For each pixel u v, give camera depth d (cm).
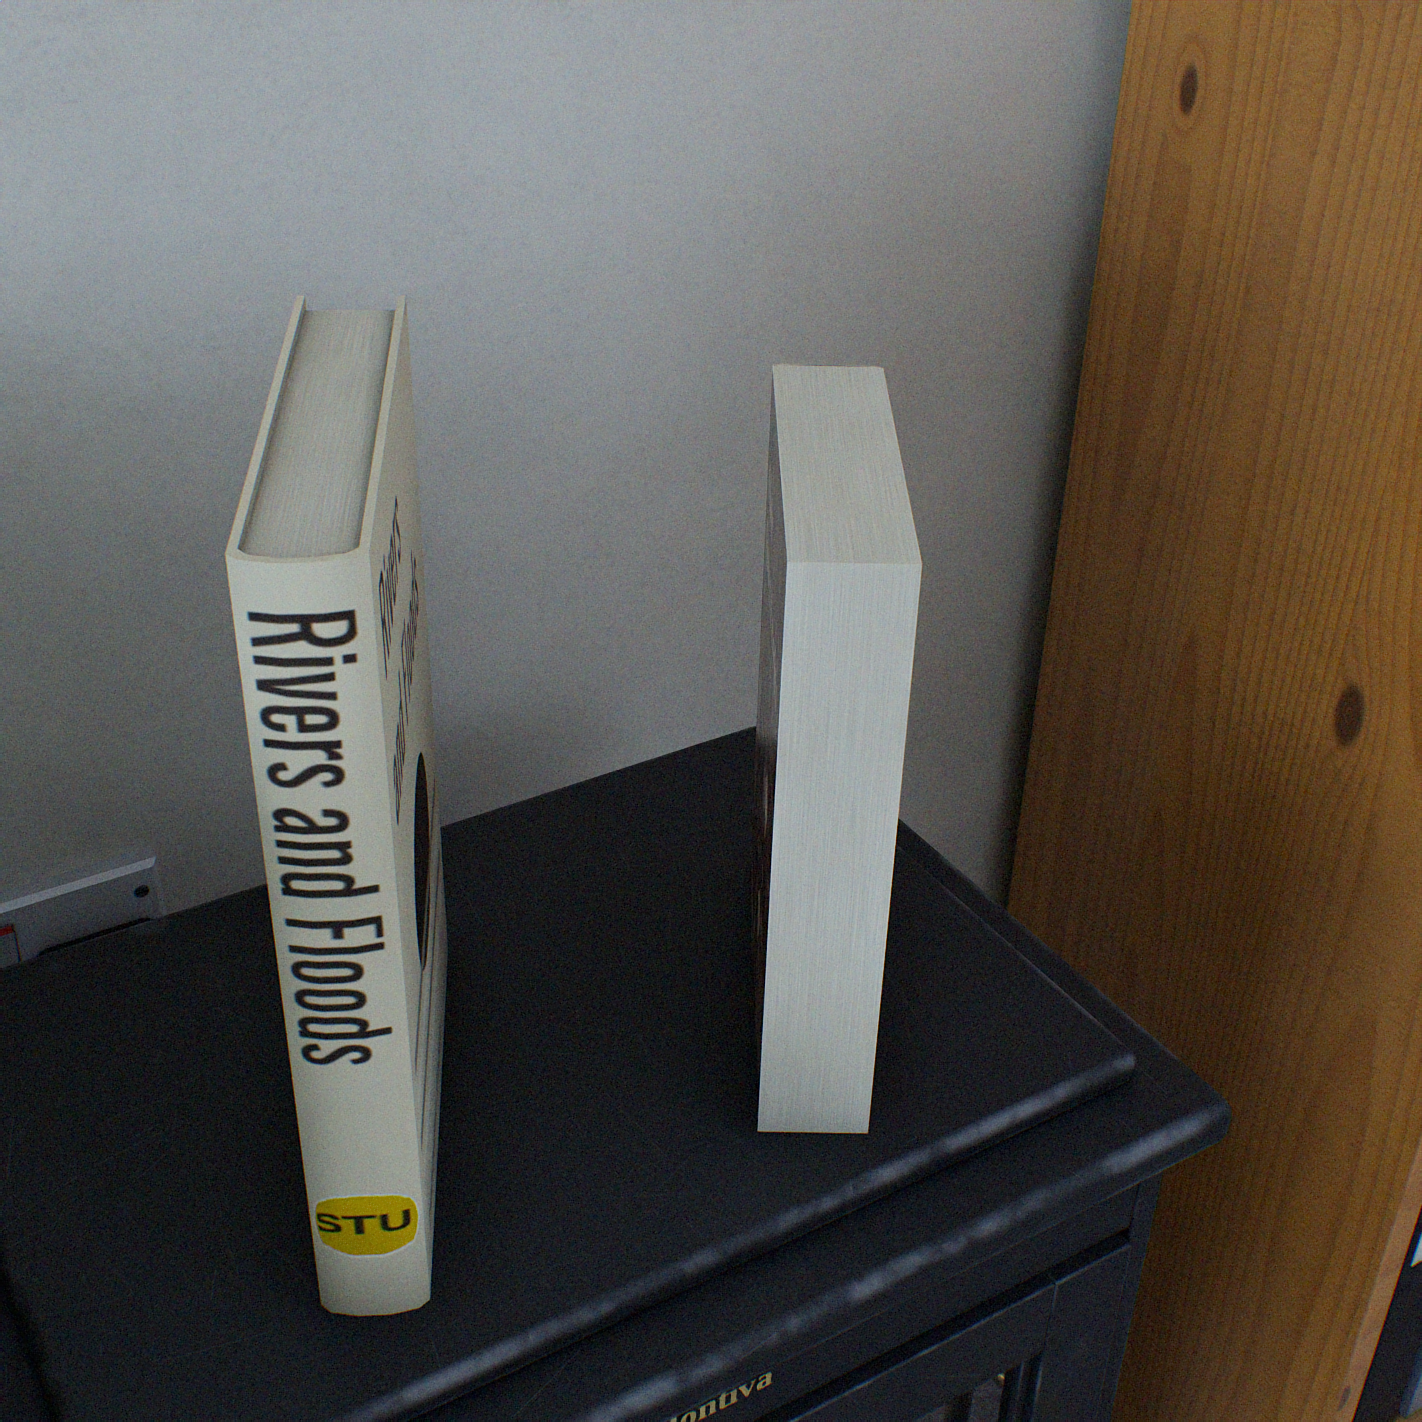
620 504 82.5
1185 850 93.2
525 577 81.7
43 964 64.4
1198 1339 103.2
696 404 82.1
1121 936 99.4
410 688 51.1
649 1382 52.3
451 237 72.1
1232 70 77.5
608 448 80.8
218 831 79.5
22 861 75.3
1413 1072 84.0
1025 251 88.0
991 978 64.9
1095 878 100.0
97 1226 54.9
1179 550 87.8
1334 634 81.0
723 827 71.9
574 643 84.9
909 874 69.7
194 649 74.8
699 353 80.9
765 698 58.9
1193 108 79.9
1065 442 95.5
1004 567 97.6
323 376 48.7
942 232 84.8
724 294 80.1
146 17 62.5
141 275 66.5
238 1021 62.3
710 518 85.6
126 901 77.6
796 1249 56.3
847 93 78.6
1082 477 92.3
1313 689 82.9
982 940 66.6
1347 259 75.1
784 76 76.6
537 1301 53.0
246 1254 54.2
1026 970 65.3
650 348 79.5
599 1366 52.7
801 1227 56.1
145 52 63.0
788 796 51.8
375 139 68.7
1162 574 89.2
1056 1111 60.6
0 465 67.1
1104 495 91.3
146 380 68.4
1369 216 73.7
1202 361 83.4
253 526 41.8
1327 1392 95.0
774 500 55.5
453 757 84.3
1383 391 75.4
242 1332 51.9
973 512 94.4
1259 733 86.6
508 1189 56.4
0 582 69.2
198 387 69.6
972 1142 58.9
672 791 73.7
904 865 70.1
